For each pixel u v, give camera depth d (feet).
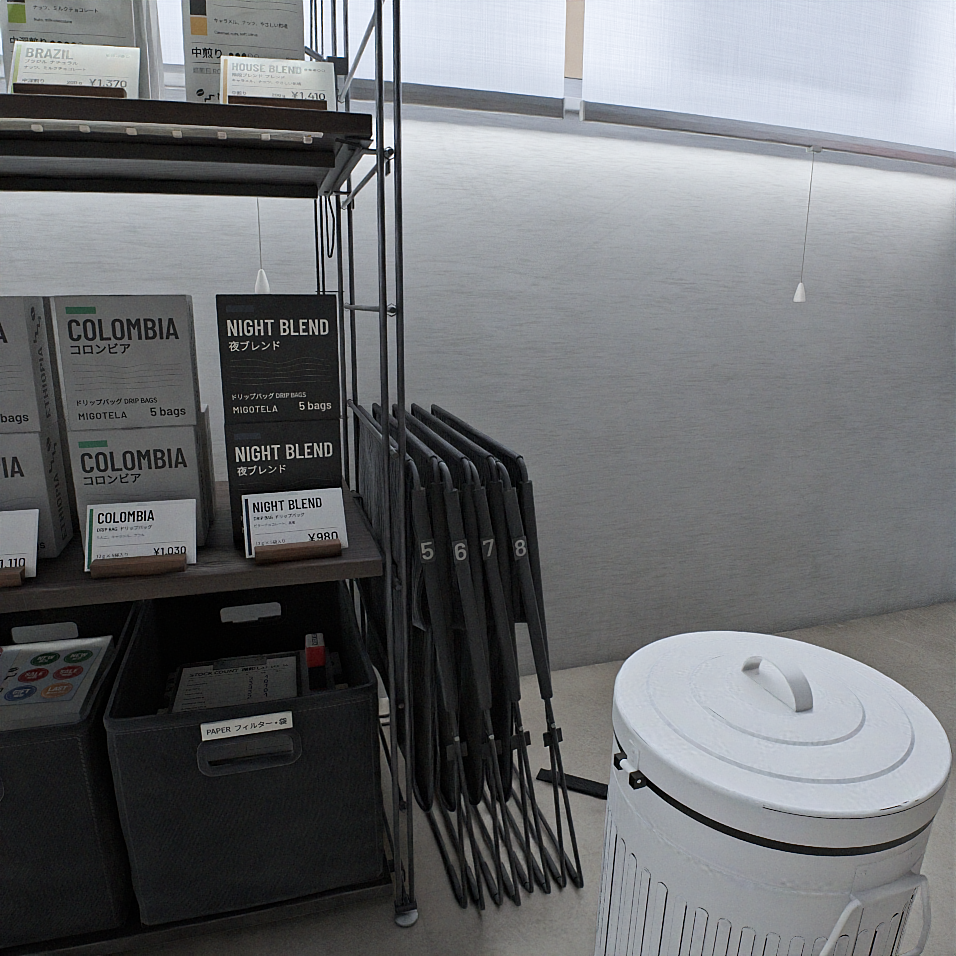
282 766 2.201
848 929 1.518
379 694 3.948
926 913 1.567
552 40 3.131
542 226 3.568
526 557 2.156
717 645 2.121
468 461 2.106
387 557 2.126
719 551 4.432
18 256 2.904
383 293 1.928
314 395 2.203
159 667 3.015
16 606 1.832
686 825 1.598
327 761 2.245
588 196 3.602
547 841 2.891
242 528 2.234
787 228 4.007
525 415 3.798
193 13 1.835
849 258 4.191
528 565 2.169
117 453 2.061
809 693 1.738
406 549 2.139
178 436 2.103
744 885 1.533
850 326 4.317
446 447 2.244
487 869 2.705
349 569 2.095
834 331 4.288
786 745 1.619
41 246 2.921
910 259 4.337
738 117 3.499
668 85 3.347
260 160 1.956
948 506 4.993
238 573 1.996
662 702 1.817
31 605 1.844
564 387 3.826
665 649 2.122
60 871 2.078
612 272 3.746
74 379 1.979
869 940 1.550
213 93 1.899
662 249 3.801
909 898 1.613
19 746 1.957
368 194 3.277
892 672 4.232
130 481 2.092
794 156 3.906
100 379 2.000
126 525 2.014
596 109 3.252
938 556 5.091
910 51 3.711
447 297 3.512
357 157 2.056
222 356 2.088
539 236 3.576
